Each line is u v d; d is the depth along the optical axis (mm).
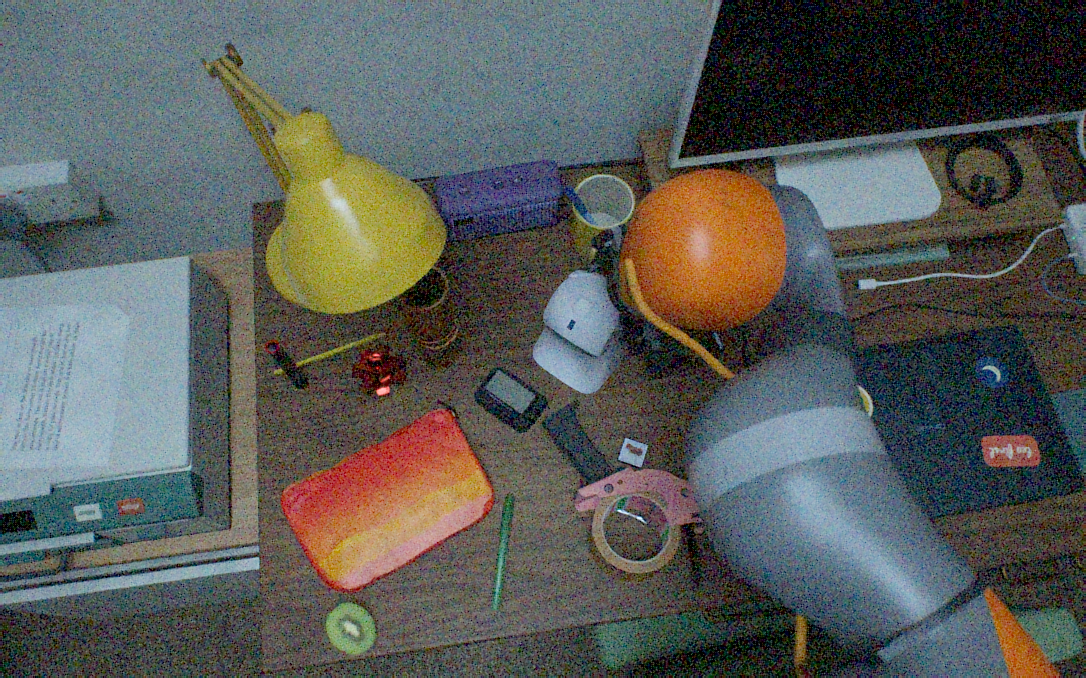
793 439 545
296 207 630
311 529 970
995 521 1008
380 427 1049
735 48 786
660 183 1060
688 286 622
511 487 1022
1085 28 831
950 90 898
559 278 1123
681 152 937
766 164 1070
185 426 1012
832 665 786
